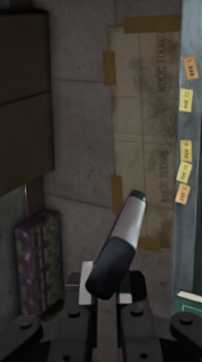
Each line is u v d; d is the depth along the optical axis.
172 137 1.498
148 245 1.675
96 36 1.532
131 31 1.460
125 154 1.606
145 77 1.483
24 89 1.556
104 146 1.645
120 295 0.198
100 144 1.651
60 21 1.584
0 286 1.720
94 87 1.594
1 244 1.688
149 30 1.429
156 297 1.728
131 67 1.497
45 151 1.716
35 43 1.564
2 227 1.678
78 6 1.533
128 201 0.284
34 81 1.594
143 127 1.540
